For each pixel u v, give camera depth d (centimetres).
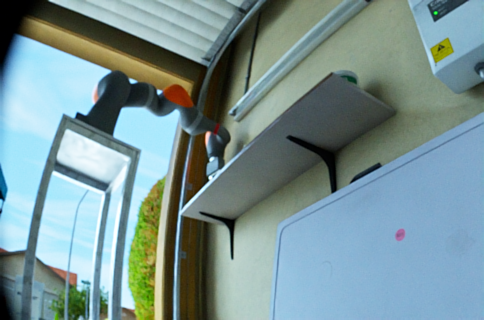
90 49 175.0
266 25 234.0
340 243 98.6
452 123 96.9
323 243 104.1
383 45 128.7
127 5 165.9
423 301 71.5
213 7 194.7
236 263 162.6
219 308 165.8
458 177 78.7
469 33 80.0
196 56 220.9
